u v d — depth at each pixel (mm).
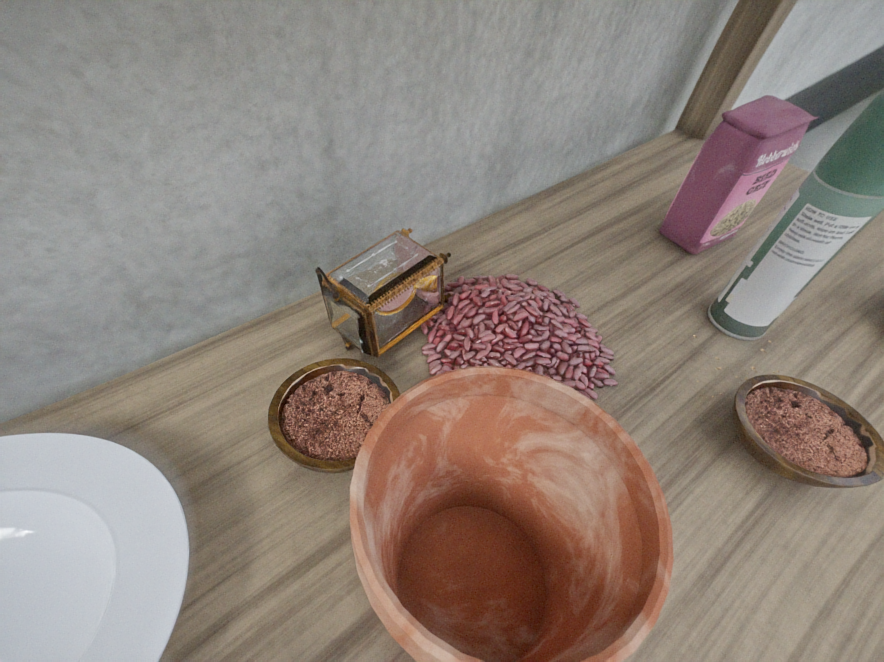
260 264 505
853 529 422
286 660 323
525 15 533
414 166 558
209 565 352
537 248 614
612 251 623
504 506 380
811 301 596
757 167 551
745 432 422
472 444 344
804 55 1099
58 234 379
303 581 351
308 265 546
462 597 349
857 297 607
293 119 434
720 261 630
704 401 487
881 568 406
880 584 399
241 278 501
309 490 391
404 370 474
